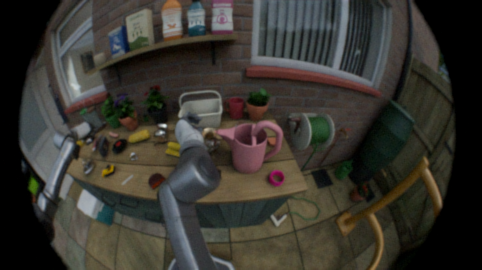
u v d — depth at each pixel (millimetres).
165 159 464
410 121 436
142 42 391
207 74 646
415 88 413
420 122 401
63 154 144
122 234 674
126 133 580
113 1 222
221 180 408
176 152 479
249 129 438
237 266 662
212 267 125
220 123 659
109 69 495
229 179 412
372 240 513
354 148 1331
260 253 753
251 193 373
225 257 726
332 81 660
